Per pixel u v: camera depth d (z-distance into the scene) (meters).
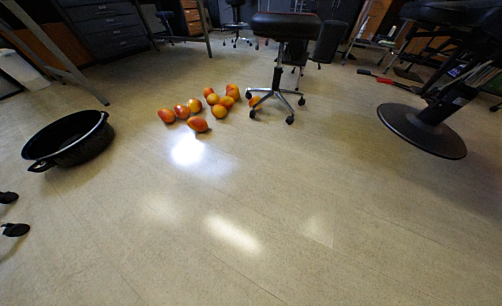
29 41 1.098
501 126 0.837
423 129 0.714
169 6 2.280
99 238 0.400
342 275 0.348
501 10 0.294
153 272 0.353
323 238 0.409
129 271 0.351
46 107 0.970
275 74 0.711
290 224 0.438
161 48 2.159
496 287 0.297
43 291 0.304
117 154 0.633
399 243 0.391
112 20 1.530
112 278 0.338
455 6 0.347
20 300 0.288
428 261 0.353
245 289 0.334
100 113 0.665
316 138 0.705
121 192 0.506
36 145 0.543
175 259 0.374
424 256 0.363
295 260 0.374
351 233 0.416
